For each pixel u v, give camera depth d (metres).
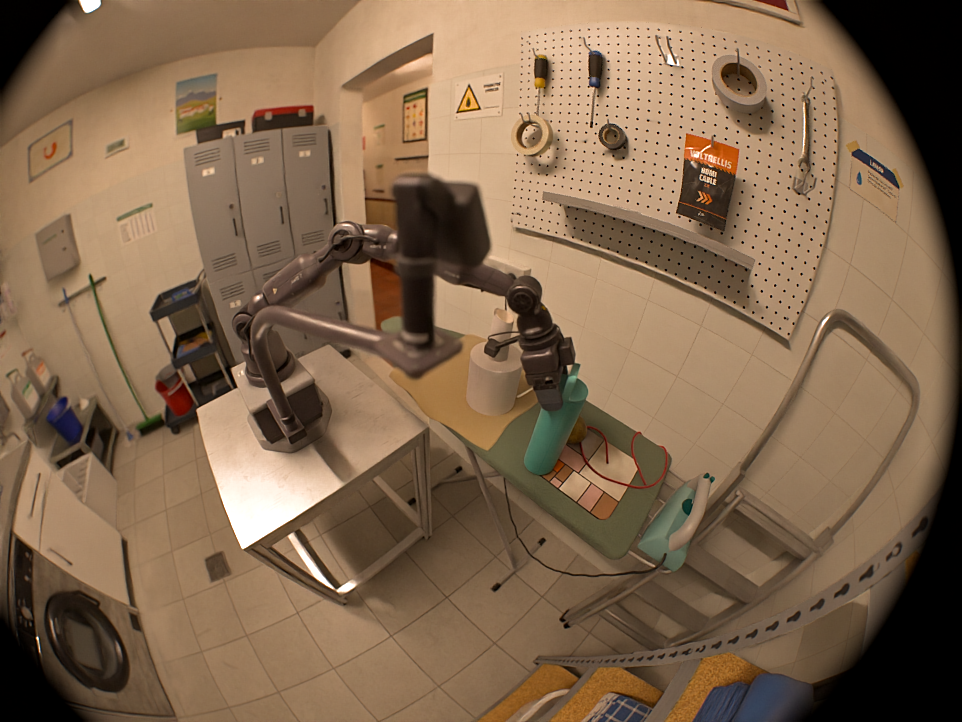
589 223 0.627
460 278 0.426
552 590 0.980
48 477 0.362
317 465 0.629
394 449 0.686
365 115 3.232
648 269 0.574
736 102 0.203
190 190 1.045
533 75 0.521
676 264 0.498
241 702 0.376
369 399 0.827
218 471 0.567
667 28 0.219
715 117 0.278
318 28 0.973
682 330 0.554
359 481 0.632
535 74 0.491
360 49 0.952
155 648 0.386
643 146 0.437
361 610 0.901
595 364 0.790
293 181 1.444
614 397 0.771
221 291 1.451
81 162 0.542
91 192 0.718
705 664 0.132
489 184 0.829
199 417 0.703
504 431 0.689
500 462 0.614
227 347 1.997
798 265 0.264
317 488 0.578
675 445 0.642
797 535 0.235
